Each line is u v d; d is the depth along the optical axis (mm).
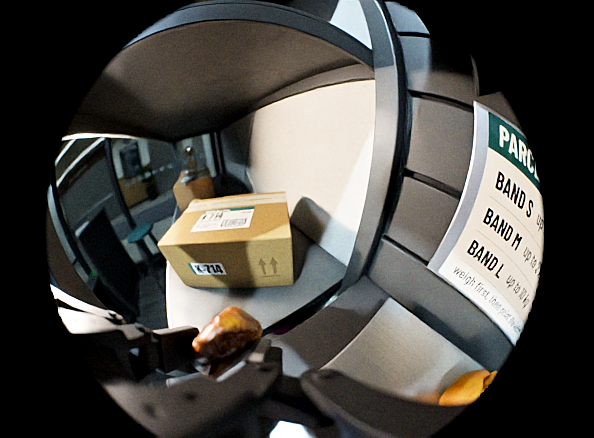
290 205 449
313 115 244
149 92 84
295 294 264
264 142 443
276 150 402
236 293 263
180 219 264
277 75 175
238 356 59
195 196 571
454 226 104
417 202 143
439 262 128
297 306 243
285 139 348
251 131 494
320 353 159
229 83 177
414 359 92
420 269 160
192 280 253
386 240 202
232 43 62
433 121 85
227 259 226
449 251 114
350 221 278
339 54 96
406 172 150
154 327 769
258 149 497
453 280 111
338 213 298
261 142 460
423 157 116
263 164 505
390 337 124
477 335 61
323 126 239
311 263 326
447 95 52
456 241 104
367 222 200
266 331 217
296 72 165
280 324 232
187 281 255
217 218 258
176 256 214
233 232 222
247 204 301
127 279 861
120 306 614
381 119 124
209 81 144
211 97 227
